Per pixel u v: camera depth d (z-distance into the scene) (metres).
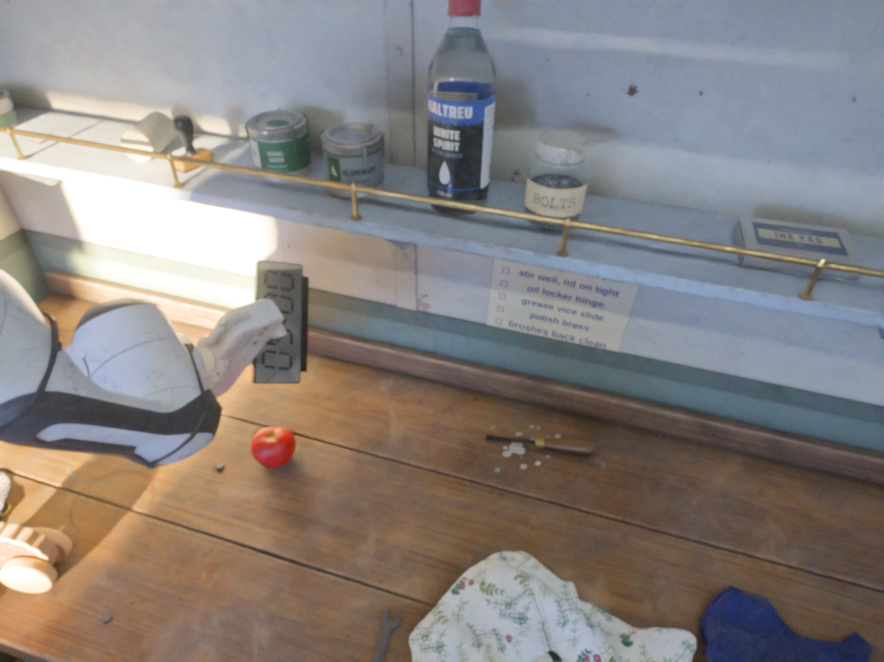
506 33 0.714
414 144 0.834
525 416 1.018
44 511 0.863
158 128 0.848
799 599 0.784
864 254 0.694
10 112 0.924
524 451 0.961
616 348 0.939
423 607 0.766
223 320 0.741
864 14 0.605
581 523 0.863
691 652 0.700
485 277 0.934
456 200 0.728
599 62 0.703
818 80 0.650
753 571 0.812
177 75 0.882
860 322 0.620
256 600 0.769
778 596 0.786
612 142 0.753
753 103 0.681
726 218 0.753
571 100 0.738
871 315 0.612
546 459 0.949
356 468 0.930
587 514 0.875
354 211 0.729
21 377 0.436
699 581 0.800
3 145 0.882
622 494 0.902
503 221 0.738
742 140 0.708
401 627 0.746
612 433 0.993
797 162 0.704
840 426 0.905
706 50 0.664
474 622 0.733
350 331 1.095
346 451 0.955
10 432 0.447
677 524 0.864
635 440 0.982
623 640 0.717
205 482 0.906
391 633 0.740
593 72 0.711
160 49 0.864
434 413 1.020
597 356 0.957
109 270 1.194
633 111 0.724
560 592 0.753
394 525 0.855
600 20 0.677
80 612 0.754
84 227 1.140
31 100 0.992
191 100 0.900
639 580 0.799
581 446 0.944
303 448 0.958
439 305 0.996
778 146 0.700
